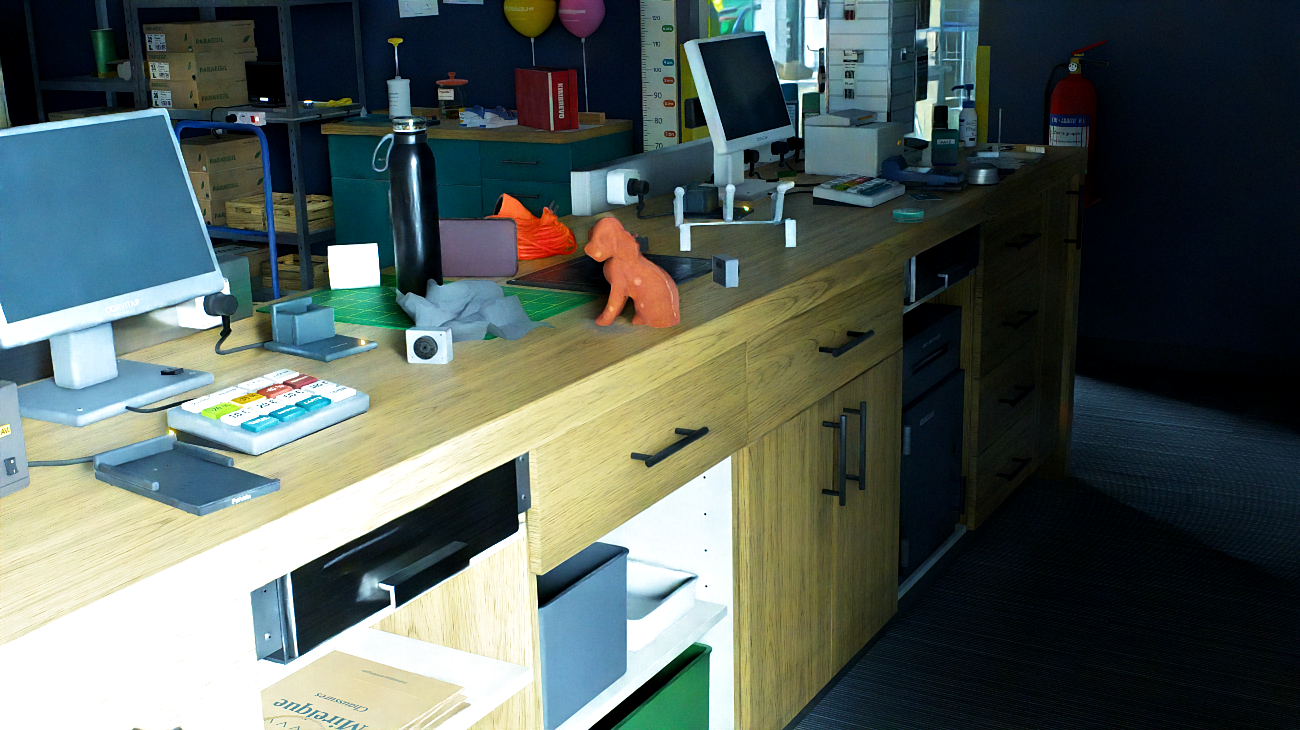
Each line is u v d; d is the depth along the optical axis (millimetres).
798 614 2724
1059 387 4148
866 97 4025
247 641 1504
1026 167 3686
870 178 3325
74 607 1294
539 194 5884
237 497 1522
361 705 1885
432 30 6539
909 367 3174
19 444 1567
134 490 1561
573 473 2003
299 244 6540
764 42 3459
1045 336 3963
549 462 1949
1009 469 3809
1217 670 3113
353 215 6388
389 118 6286
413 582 1684
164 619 1373
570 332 2193
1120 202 5254
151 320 2169
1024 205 3663
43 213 1798
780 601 2647
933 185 3361
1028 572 3626
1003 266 3570
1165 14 5031
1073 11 5177
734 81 3302
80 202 1844
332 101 6617
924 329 3229
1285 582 3528
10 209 1763
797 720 2937
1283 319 5078
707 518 2511
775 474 2567
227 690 1487
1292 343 5082
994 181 3425
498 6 6340
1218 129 5035
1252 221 5052
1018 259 3670
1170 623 3334
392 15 6627
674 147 3477
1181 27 5016
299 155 6441
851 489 2881
